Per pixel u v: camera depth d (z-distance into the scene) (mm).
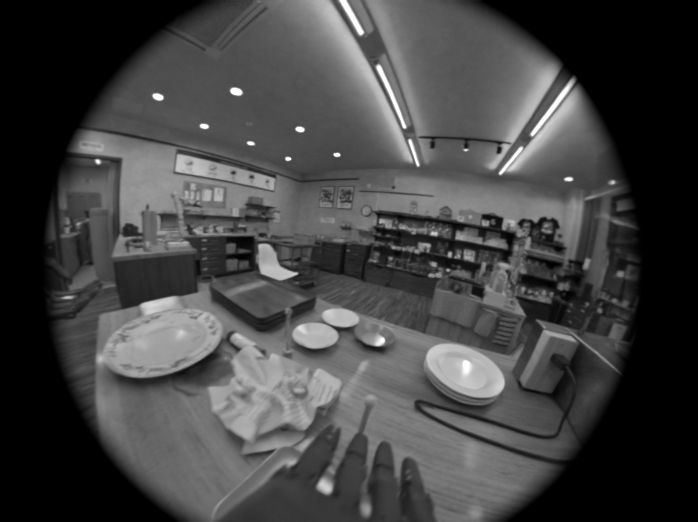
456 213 3463
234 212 3607
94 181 2498
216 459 124
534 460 115
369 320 522
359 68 1219
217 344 286
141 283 875
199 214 3059
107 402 119
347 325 471
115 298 1604
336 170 4713
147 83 997
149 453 97
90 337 896
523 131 1385
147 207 1908
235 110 1905
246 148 3317
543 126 1152
